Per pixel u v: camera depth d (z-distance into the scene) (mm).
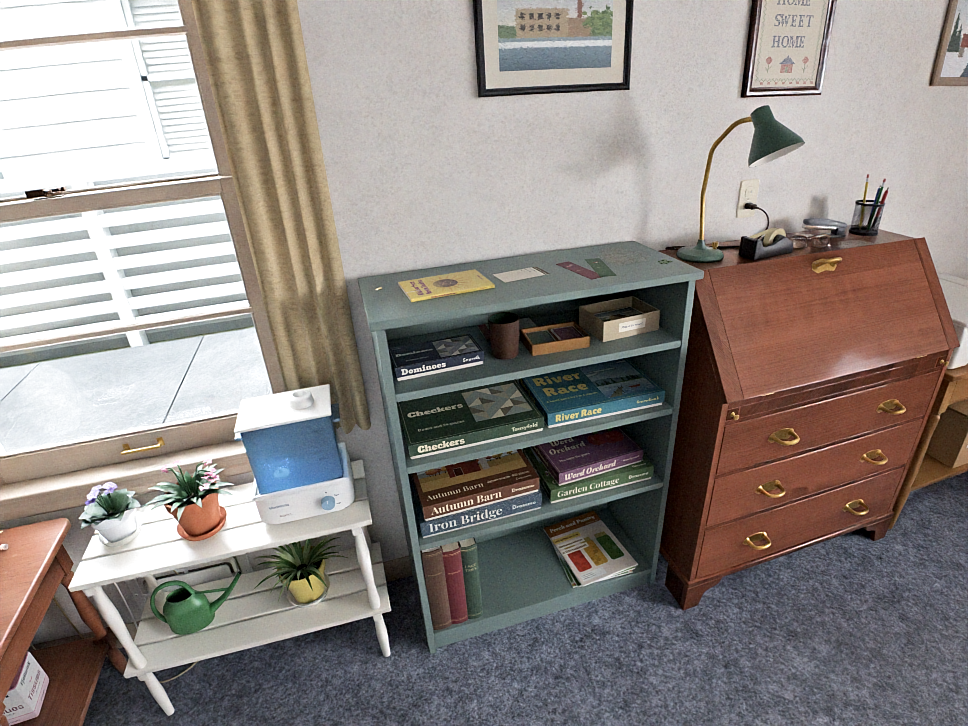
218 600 1419
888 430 1564
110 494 1286
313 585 1439
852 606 1596
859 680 1388
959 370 1567
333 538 1523
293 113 1118
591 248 1452
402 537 1751
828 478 1574
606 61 1280
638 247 1438
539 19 1197
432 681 1476
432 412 1376
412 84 1190
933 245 1902
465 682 1469
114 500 1276
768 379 1315
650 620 1611
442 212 1335
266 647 1593
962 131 1713
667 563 1804
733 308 1331
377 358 1265
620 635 1572
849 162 1630
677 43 1320
